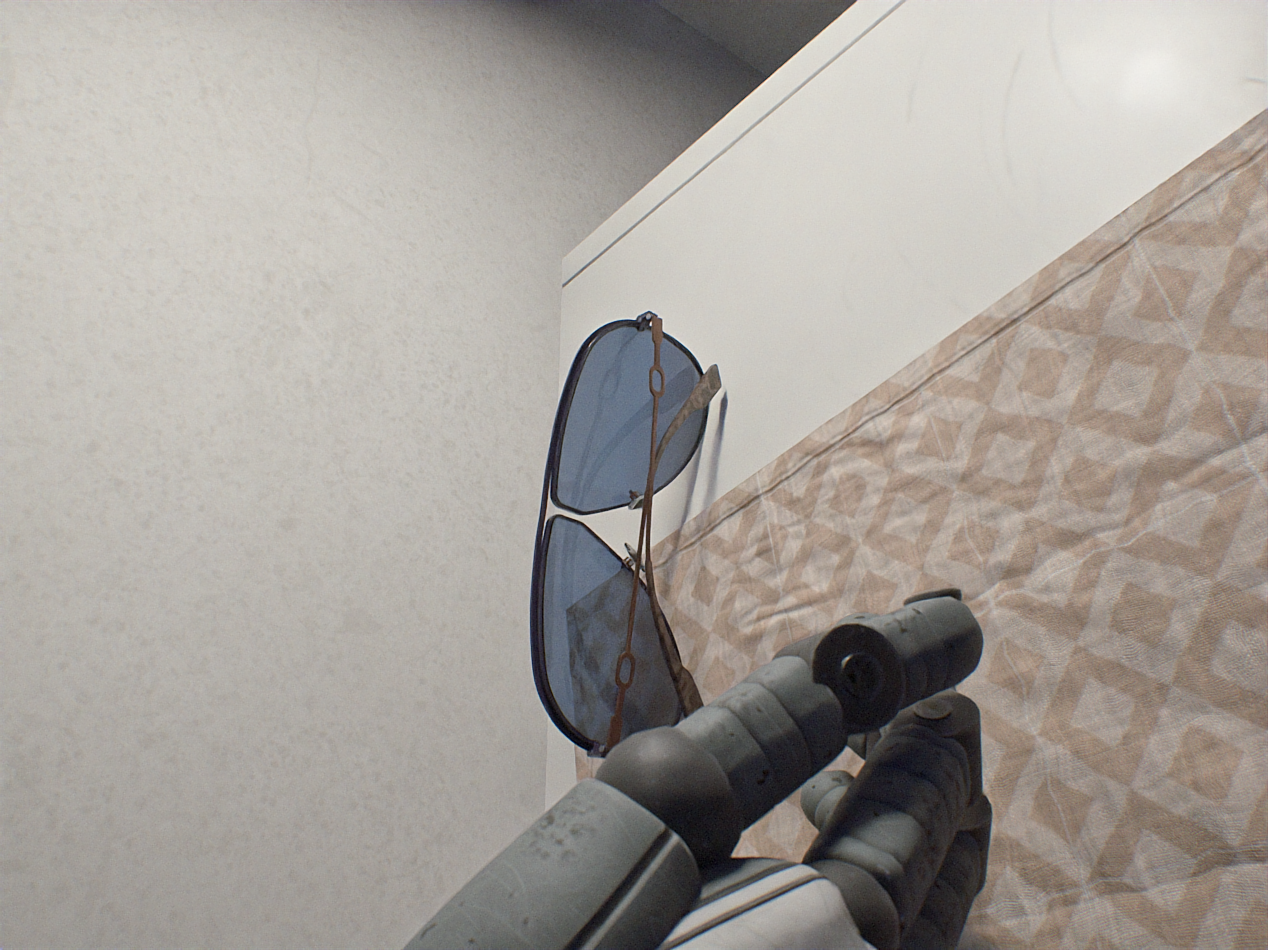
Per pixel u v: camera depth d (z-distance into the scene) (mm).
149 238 362
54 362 326
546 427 452
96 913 281
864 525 274
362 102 449
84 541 313
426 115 471
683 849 127
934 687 156
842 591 274
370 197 433
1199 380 208
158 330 352
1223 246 211
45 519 308
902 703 149
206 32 408
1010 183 265
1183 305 215
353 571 369
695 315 371
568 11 570
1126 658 206
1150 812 194
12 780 279
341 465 380
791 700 143
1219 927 179
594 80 563
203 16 410
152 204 367
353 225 422
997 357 252
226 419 357
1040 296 246
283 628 345
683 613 330
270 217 398
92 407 329
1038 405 239
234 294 376
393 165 448
